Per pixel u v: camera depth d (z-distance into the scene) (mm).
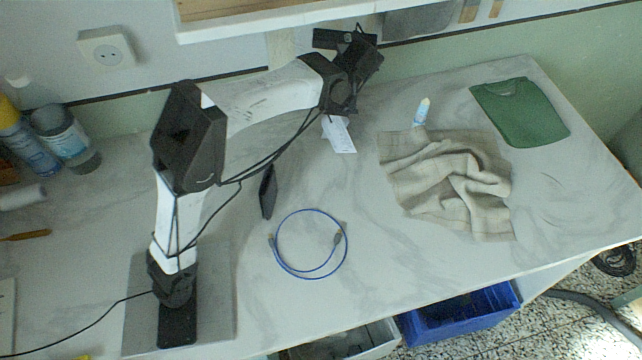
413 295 851
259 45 966
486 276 877
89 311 819
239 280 860
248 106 563
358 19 901
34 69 852
